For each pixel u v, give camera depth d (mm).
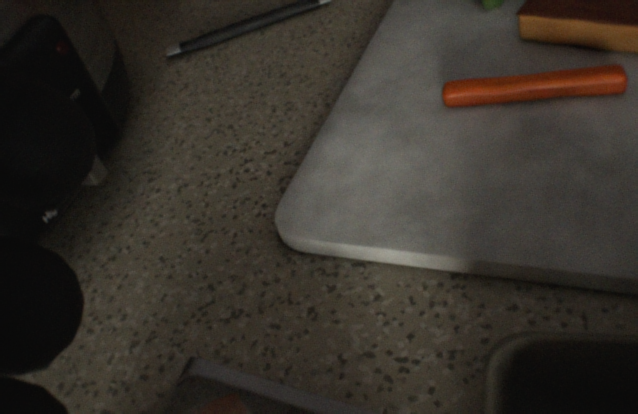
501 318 220
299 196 279
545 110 278
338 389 217
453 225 244
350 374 220
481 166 263
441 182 263
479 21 343
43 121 69
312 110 340
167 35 453
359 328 233
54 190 72
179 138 354
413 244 242
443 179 263
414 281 241
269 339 239
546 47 311
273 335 240
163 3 497
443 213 250
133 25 481
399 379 214
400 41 349
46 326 64
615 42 288
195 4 479
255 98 363
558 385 185
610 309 212
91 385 246
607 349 174
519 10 310
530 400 188
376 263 253
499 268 228
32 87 71
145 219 310
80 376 250
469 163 266
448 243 238
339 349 228
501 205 245
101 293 281
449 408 202
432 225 247
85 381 248
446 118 291
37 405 52
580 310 215
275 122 341
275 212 276
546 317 216
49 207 78
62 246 312
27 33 273
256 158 322
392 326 229
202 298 263
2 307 62
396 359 219
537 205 240
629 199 231
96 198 333
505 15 341
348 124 307
